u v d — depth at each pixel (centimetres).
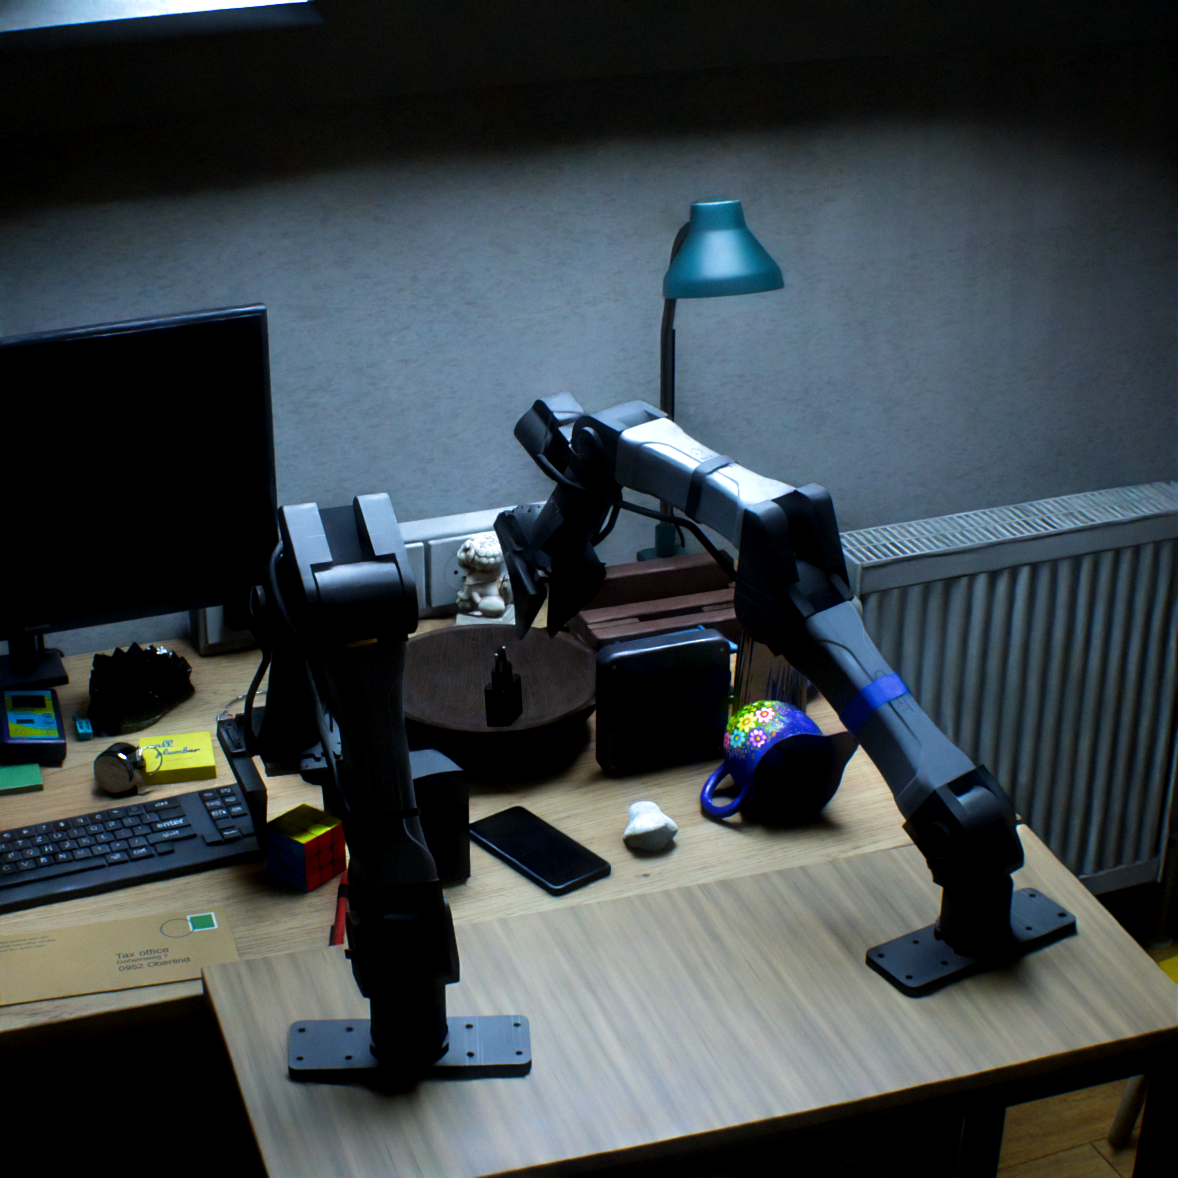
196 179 250.1
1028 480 304.5
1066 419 302.7
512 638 253.6
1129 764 314.5
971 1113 186.1
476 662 253.2
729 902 209.1
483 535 265.9
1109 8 273.3
